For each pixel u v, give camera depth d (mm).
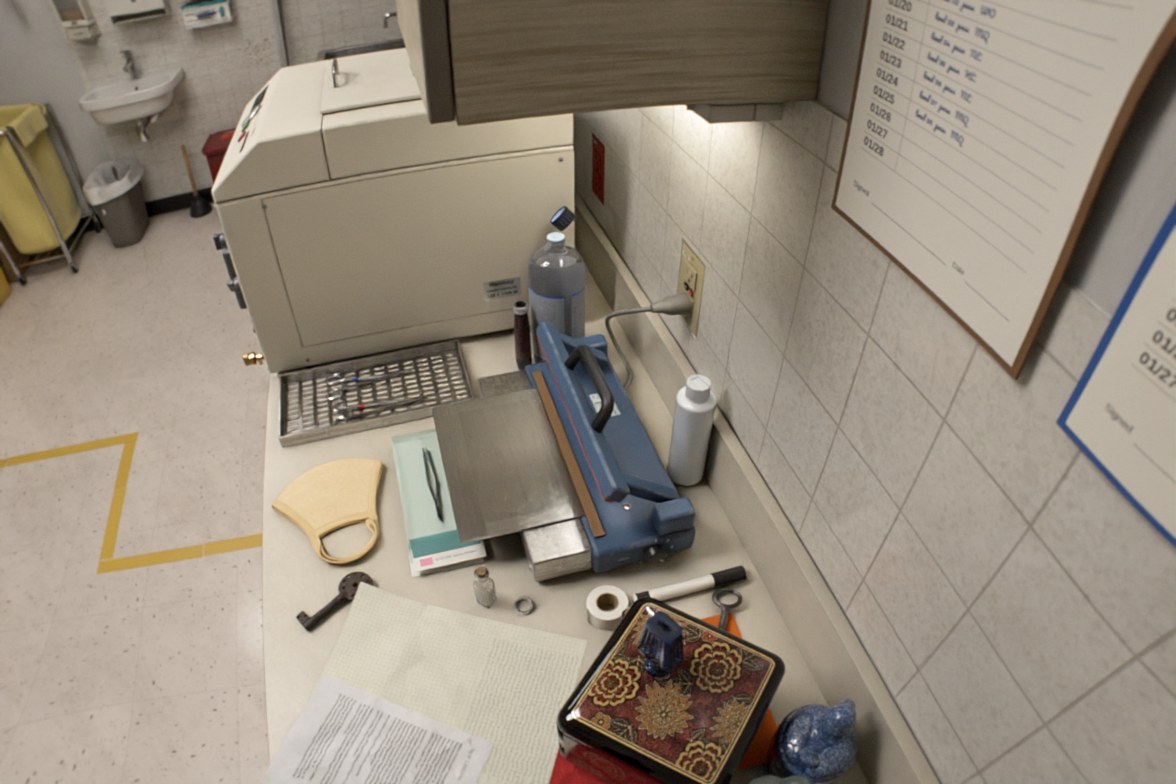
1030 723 408
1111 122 281
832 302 598
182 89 3172
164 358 2561
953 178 403
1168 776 318
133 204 3216
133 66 2929
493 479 872
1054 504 377
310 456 965
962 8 352
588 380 1019
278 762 625
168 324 2738
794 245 641
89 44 2861
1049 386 370
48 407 2326
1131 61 265
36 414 2294
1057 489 374
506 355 1140
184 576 1800
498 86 475
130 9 2748
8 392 2390
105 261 3182
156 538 1895
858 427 594
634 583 817
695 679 583
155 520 1947
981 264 397
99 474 2078
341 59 1131
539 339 967
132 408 2334
